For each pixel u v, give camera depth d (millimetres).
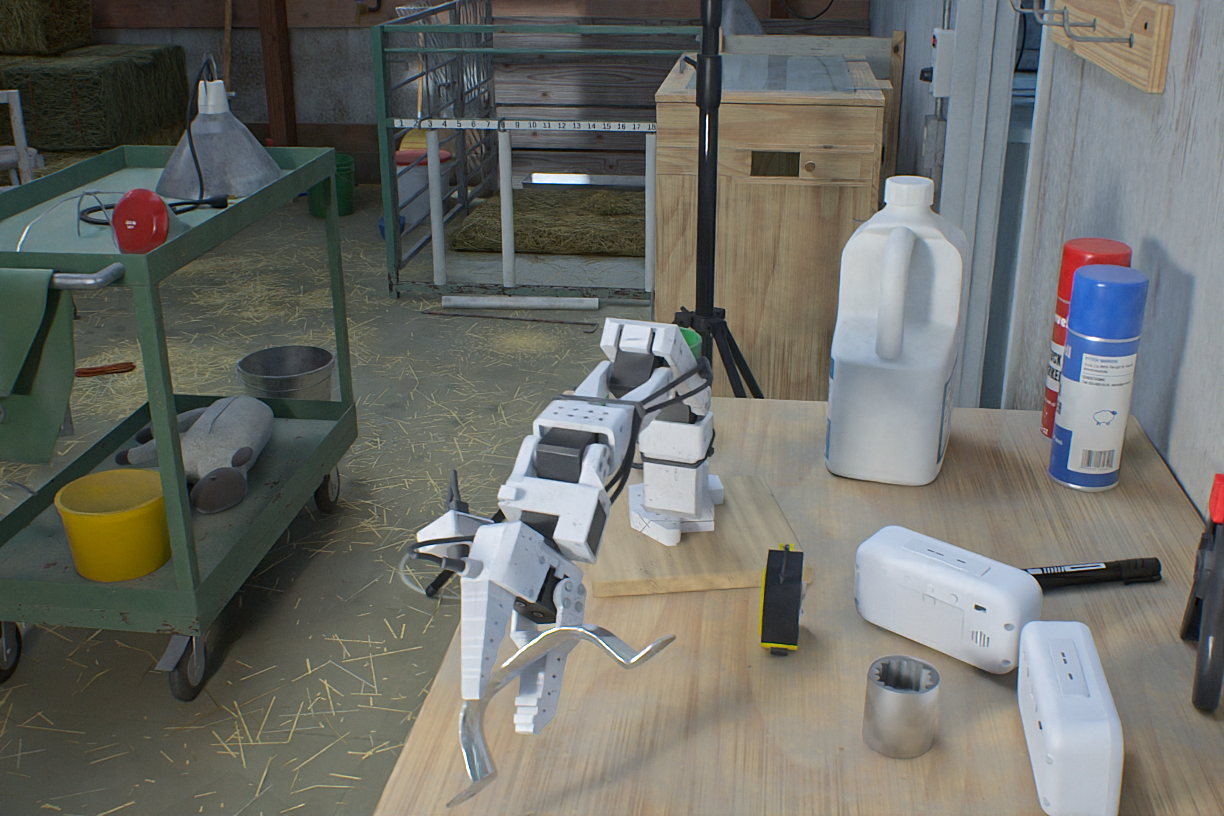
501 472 3249
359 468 3274
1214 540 900
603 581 998
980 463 1236
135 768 2142
